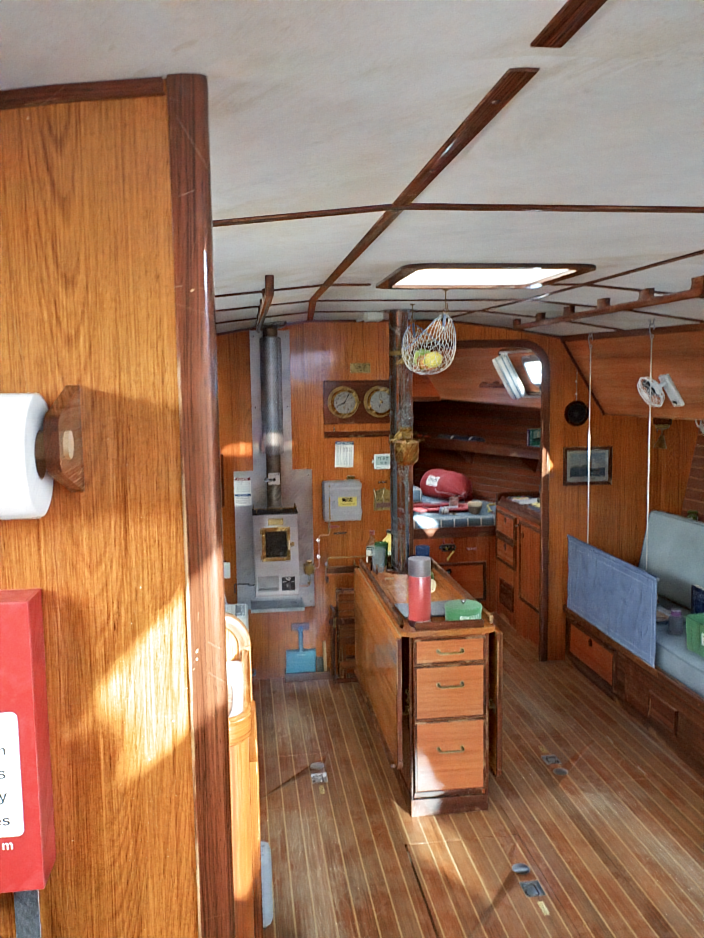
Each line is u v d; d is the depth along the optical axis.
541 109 0.957
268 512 4.274
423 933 2.447
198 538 0.779
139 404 0.769
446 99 0.899
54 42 0.641
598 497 4.692
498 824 3.034
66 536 0.772
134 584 0.785
